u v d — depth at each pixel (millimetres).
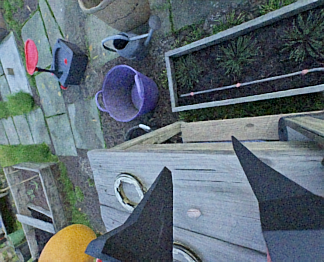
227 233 265
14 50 2150
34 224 2366
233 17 841
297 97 767
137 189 331
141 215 104
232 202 250
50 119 2103
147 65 1173
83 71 1522
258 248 245
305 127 245
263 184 59
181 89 865
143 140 555
